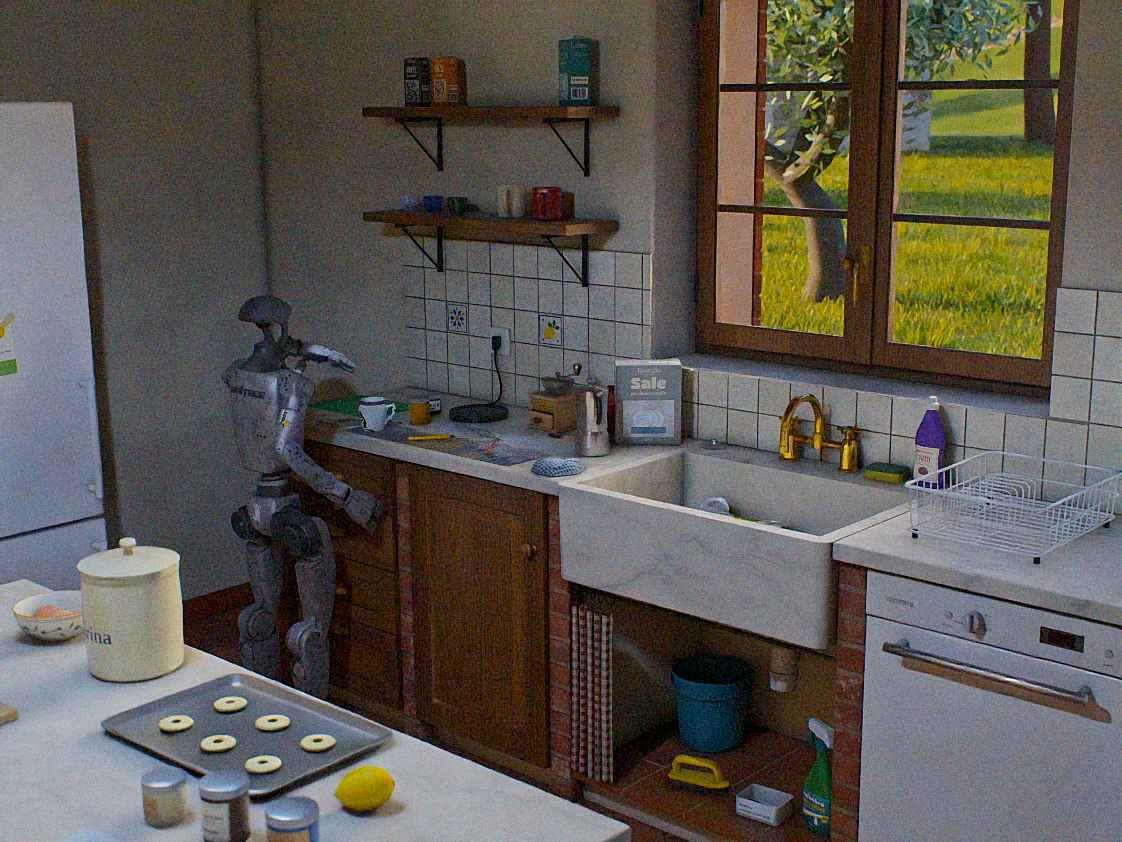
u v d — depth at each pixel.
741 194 4.499
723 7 4.142
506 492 3.916
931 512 3.182
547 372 4.565
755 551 3.348
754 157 4.524
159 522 5.253
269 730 2.275
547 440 4.210
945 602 3.091
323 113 5.088
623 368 4.098
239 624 4.335
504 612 4.001
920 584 3.124
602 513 3.645
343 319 5.201
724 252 4.476
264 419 4.058
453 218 4.410
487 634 4.062
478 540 4.023
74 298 4.121
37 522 4.134
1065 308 3.422
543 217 4.252
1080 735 2.941
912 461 3.758
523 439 4.217
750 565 3.365
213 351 5.320
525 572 3.918
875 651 3.233
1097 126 3.313
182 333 5.213
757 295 4.636
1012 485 3.585
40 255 4.028
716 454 4.029
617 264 4.304
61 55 4.735
